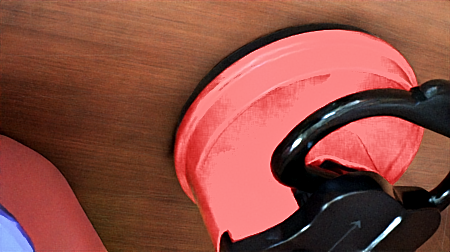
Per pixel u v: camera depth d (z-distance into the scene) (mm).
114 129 236
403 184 288
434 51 251
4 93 217
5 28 205
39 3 203
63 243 197
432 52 251
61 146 235
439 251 303
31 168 218
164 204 261
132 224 263
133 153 244
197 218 270
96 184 248
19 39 208
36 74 216
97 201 253
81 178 245
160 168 251
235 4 220
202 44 225
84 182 246
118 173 247
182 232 272
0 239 59
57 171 233
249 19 224
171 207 263
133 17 213
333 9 230
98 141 237
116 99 229
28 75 216
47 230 198
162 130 241
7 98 219
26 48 210
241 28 225
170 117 239
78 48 215
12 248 59
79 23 210
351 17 233
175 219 267
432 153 282
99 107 229
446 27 246
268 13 224
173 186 257
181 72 229
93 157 241
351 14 233
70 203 220
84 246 204
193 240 277
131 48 220
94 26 212
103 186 249
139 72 225
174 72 229
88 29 212
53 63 216
